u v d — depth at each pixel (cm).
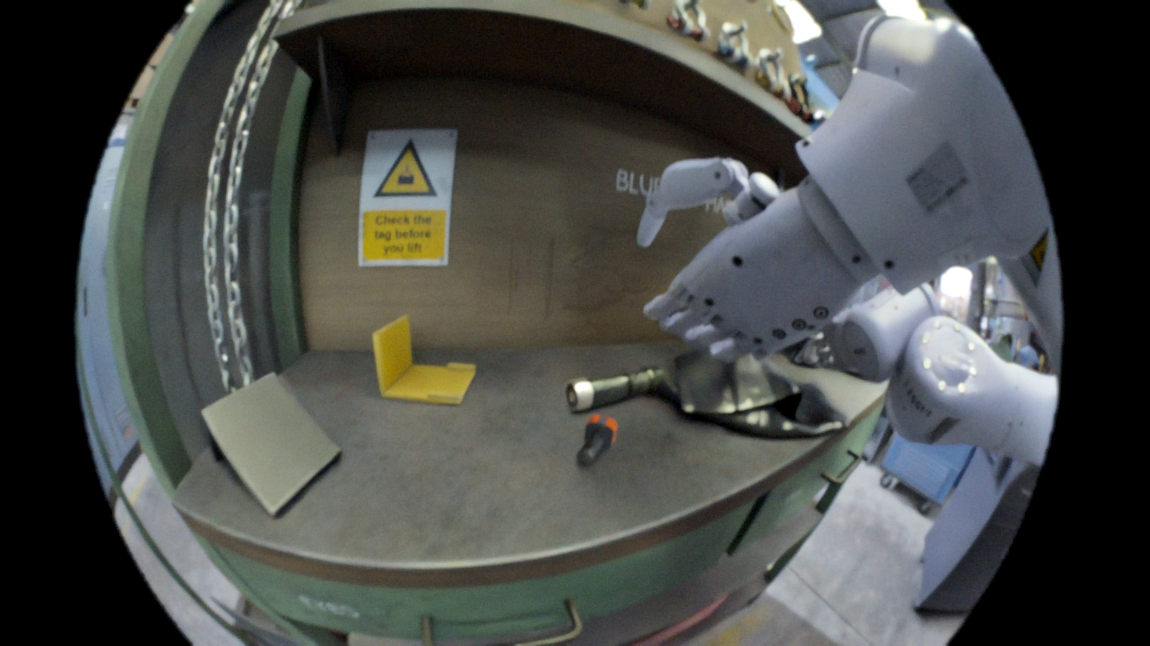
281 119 24.6
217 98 15.4
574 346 48.5
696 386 30.9
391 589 12.8
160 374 20.6
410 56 24.2
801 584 61.4
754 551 44.1
